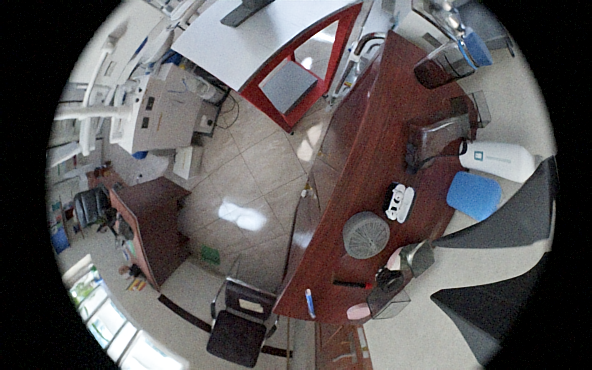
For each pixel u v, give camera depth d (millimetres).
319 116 1085
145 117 407
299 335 962
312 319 350
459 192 204
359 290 310
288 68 722
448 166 228
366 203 254
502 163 92
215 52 204
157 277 807
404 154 230
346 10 184
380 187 246
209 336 706
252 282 1519
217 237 1382
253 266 1448
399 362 139
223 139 1148
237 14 166
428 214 256
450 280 189
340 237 272
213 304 777
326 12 173
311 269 293
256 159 1181
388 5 251
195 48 196
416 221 260
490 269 92
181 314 741
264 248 1378
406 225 263
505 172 88
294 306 332
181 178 1246
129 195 685
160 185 1074
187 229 1391
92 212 453
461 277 162
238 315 1086
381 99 210
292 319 1268
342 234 270
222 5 155
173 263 1099
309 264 290
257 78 249
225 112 1083
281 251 1377
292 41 210
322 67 980
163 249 928
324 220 264
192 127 819
